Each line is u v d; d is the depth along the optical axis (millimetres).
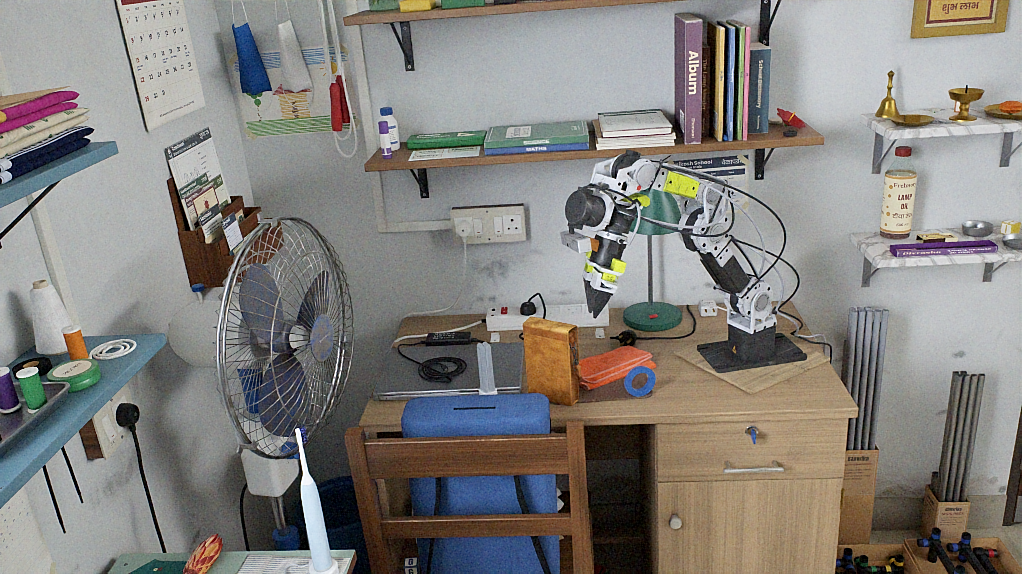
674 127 2023
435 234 2197
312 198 2181
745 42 1769
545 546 1644
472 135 2008
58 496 1338
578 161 2098
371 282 2261
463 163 1894
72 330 1185
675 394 1777
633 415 1713
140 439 1590
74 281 1406
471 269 2227
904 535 2419
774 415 1692
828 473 1751
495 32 1993
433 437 1452
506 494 1601
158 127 1712
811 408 1685
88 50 1477
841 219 2110
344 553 1427
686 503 1803
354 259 2239
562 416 1729
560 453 1433
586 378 1827
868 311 2073
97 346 1260
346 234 2213
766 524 1810
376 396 1840
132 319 1581
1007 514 2405
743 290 1771
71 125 1117
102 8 1527
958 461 2242
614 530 2364
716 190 1566
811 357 1863
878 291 2176
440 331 2164
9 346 1240
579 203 1516
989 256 1916
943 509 2286
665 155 2078
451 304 2270
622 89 2024
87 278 1443
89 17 1485
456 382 1854
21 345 1267
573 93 2035
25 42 1308
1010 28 1915
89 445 1407
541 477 1584
